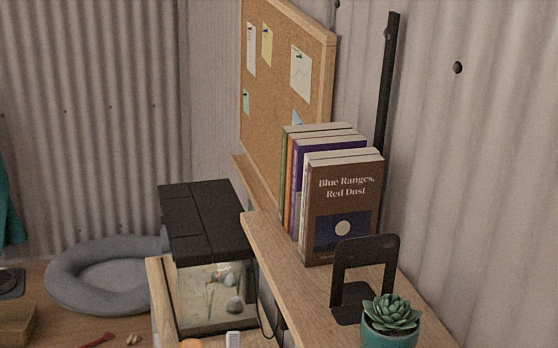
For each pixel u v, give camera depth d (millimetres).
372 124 1190
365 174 1026
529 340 786
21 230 3389
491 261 833
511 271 817
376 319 857
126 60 3213
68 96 3207
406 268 1092
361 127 1210
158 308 2029
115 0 3075
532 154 747
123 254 3502
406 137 1052
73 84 3191
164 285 2138
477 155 841
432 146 977
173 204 2022
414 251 1068
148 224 3700
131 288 3280
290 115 1559
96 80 3217
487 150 828
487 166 836
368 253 953
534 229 758
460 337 958
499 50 774
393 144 1078
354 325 950
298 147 1061
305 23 1367
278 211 1211
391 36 1018
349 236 1076
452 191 932
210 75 2741
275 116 1691
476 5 816
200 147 3156
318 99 1334
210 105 2807
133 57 3223
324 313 972
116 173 3493
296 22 1425
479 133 831
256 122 1899
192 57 3155
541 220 729
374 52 1135
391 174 1099
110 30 3117
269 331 1954
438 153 969
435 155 977
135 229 3690
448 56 910
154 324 2404
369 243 945
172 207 2004
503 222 802
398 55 1058
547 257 733
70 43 3101
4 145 3231
